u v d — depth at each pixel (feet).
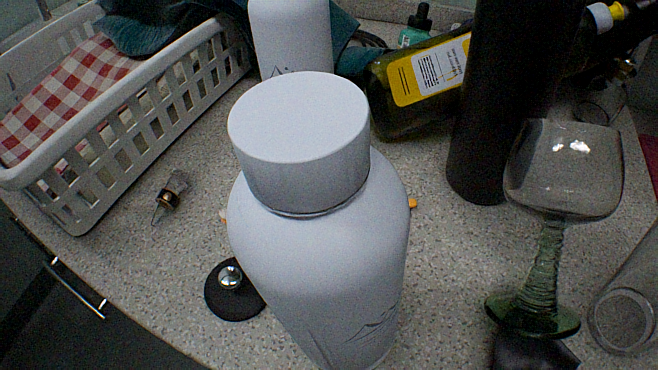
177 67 1.316
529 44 0.728
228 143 1.295
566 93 1.621
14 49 1.166
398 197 0.396
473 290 0.881
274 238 0.327
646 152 1.619
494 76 0.816
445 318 0.820
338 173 0.303
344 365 0.581
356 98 0.339
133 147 1.060
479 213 1.085
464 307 0.843
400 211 0.389
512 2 0.693
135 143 1.136
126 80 0.943
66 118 1.252
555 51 0.738
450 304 0.851
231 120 0.308
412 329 0.797
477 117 0.917
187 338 0.726
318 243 0.327
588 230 1.021
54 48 1.385
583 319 0.794
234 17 1.277
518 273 0.917
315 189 0.300
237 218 0.352
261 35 0.905
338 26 1.502
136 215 1.002
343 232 0.336
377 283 0.373
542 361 0.659
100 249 0.882
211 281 0.840
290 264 0.324
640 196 1.121
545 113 0.885
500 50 0.771
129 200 1.045
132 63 1.432
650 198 1.111
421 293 0.876
